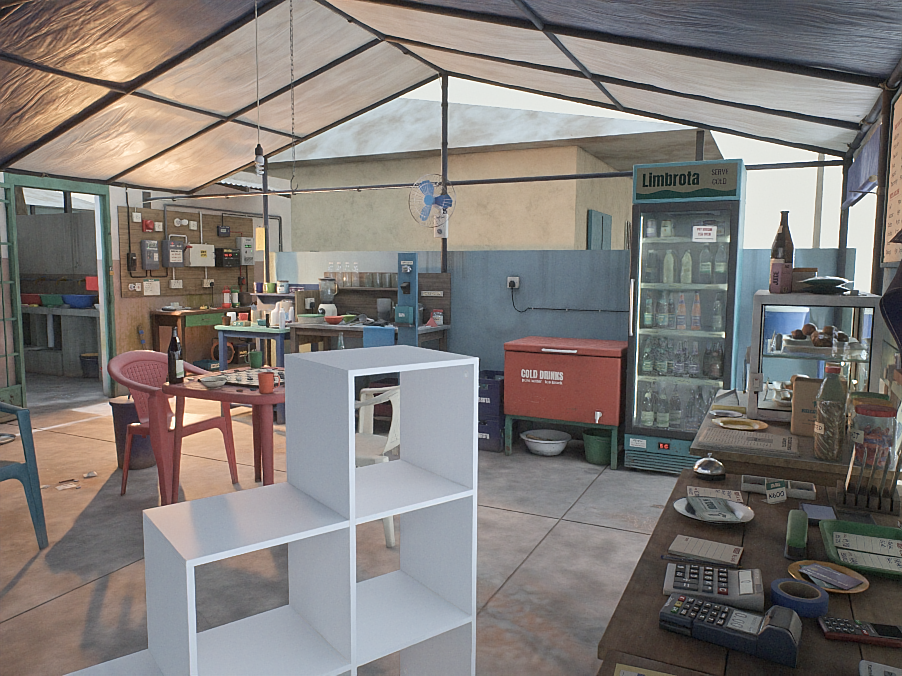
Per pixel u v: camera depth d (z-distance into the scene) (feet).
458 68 15.896
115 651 7.602
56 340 28.929
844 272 14.033
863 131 11.131
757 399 7.452
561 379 14.785
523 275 17.302
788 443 6.375
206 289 25.328
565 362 14.714
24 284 30.969
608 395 14.363
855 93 9.332
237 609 8.546
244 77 14.869
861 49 7.564
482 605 8.680
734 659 3.169
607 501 12.574
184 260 24.293
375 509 5.408
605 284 16.404
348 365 5.308
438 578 6.403
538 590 9.091
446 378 6.121
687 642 3.310
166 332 23.820
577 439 17.059
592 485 13.494
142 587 9.117
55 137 15.562
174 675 4.859
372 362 5.482
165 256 23.328
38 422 18.646
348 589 5.257
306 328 18.116
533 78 14.537
